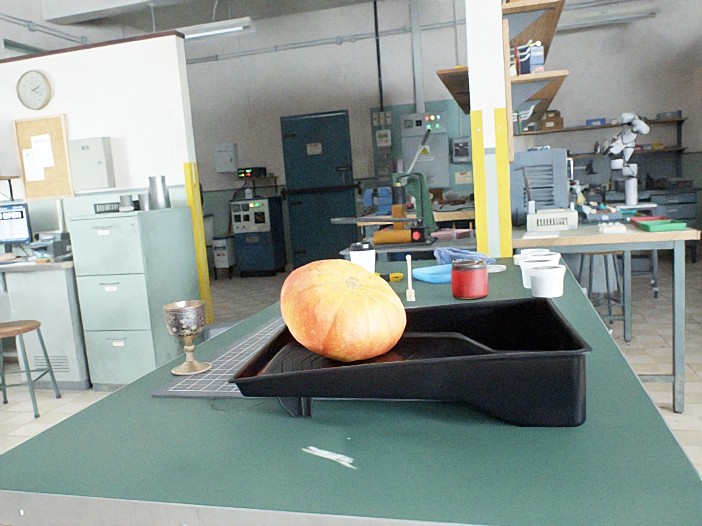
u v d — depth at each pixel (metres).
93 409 0.853
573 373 0.654
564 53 7.064
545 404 0.666
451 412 0.742
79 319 3.564
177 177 3.882
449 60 7.405
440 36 7.389
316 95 7.893
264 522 0.547
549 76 2.544
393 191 2.809
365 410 0.771
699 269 6.036
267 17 7.853
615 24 6.881
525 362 0.662
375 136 7.743
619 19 6.381
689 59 6.744
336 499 0.555
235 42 8.066
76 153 3.947
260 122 8.144
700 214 6.950
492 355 0.664
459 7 7.283
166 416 0.804
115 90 3.903
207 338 3.409
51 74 4.006
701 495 0.512
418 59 7.448
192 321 0.966
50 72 4.006
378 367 0.691
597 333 1.043
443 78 3.466
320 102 7.893
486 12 2.104
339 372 0.699
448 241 2.787
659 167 6.967
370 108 7.705
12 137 4.159
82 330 3.585
